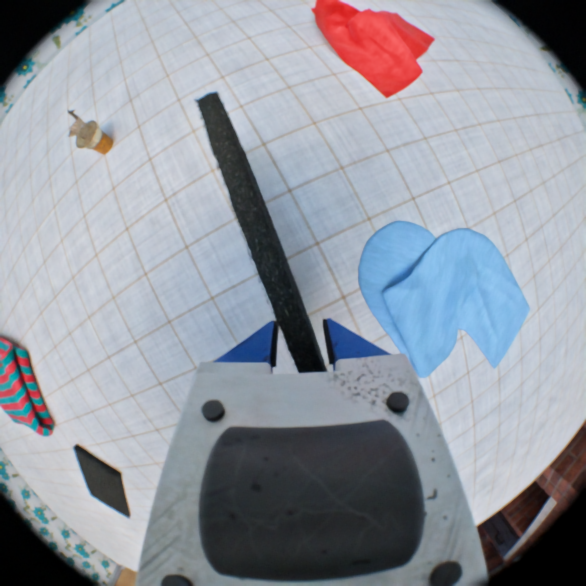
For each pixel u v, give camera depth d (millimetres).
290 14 144
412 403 52
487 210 175
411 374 60
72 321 186
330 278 183
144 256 179
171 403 197
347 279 183
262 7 141
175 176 171
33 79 128
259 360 90
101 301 184
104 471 203
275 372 192
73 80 143
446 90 157
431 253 175
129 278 181
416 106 162
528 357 197
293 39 151
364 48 149
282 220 177
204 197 174
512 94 151
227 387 61
